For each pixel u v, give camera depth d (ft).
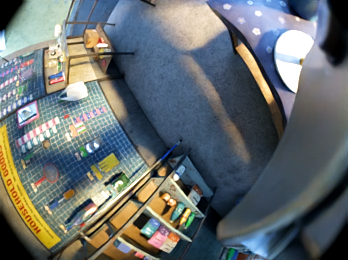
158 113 4.747
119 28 3.890
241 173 3.836
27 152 1.135
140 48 3.868
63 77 2.396
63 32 1.713
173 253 2.790
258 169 3.385
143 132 4.727
